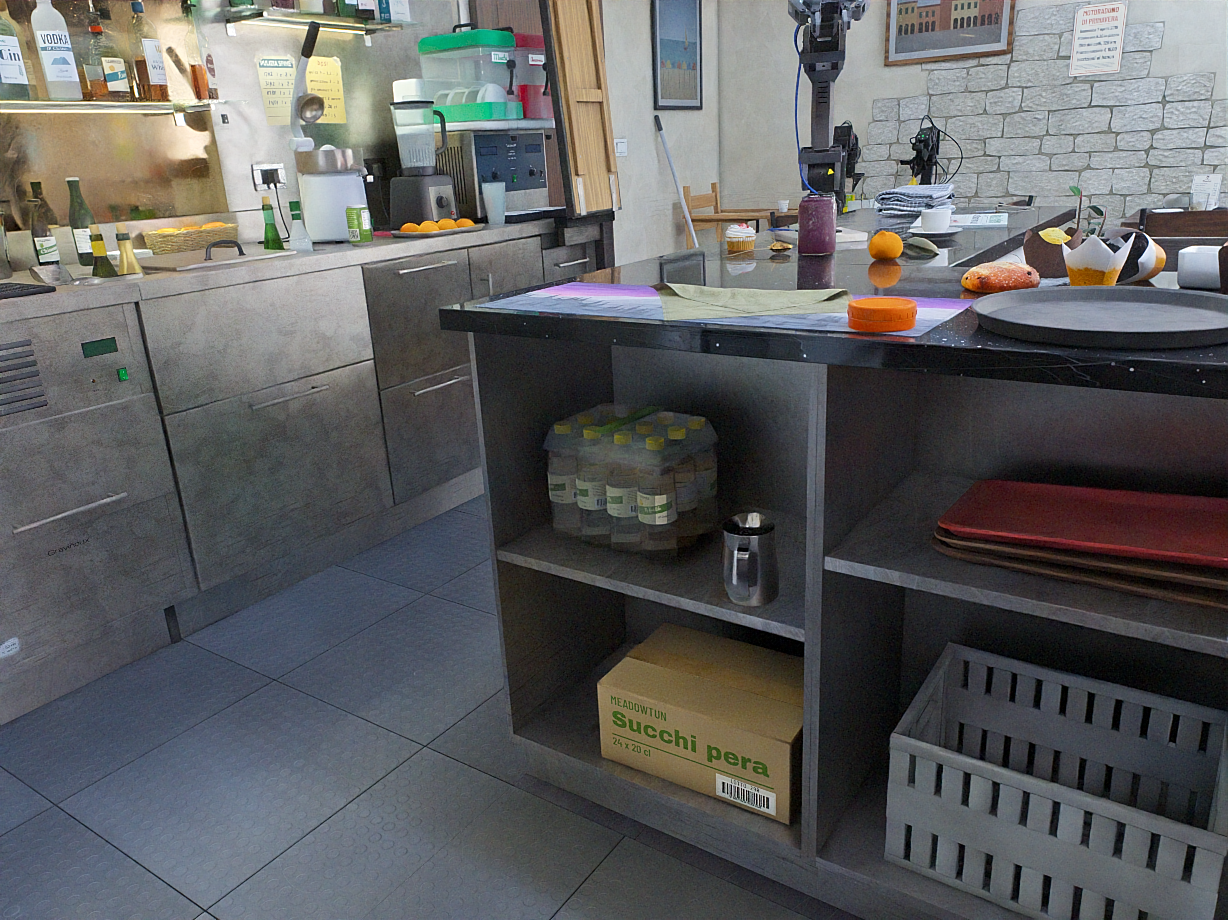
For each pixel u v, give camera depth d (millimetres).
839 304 1276
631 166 4752
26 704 2095
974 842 1282
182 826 1709
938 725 1512
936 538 1227
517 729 1733
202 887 1563
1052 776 1537
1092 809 1170
